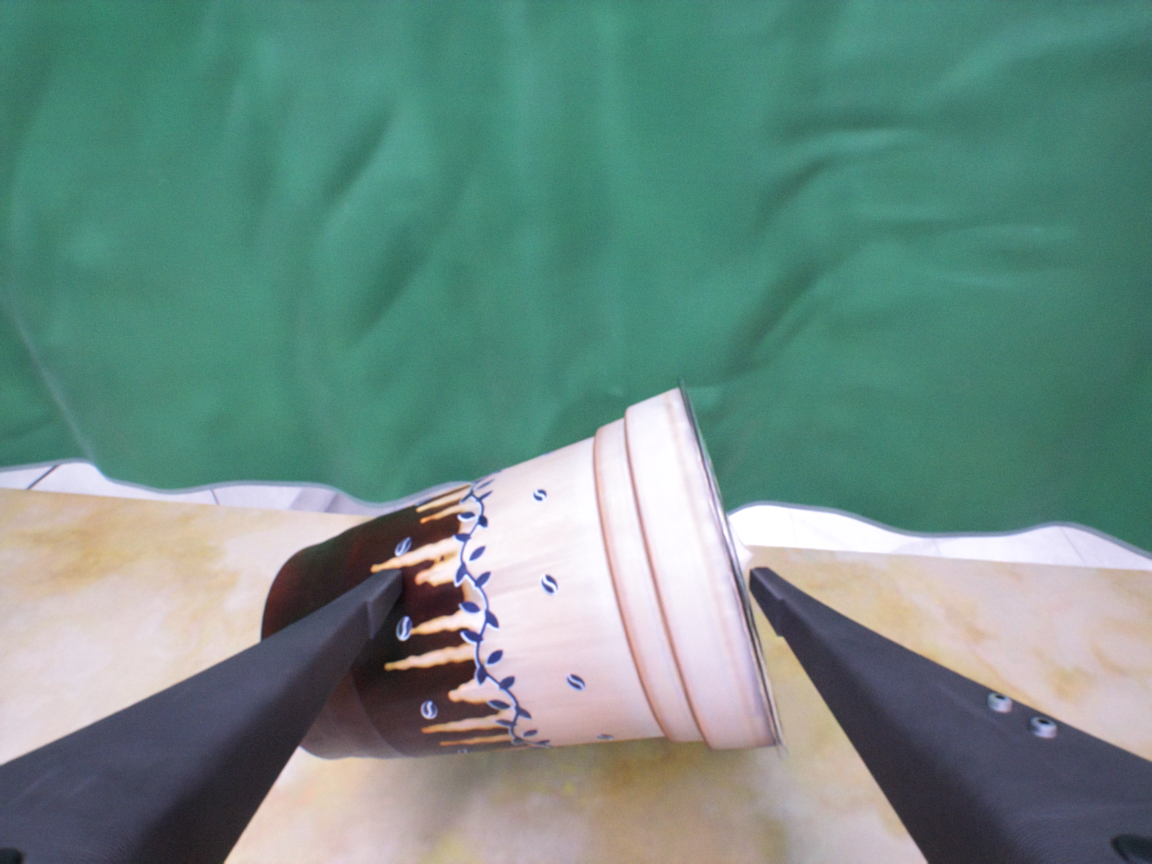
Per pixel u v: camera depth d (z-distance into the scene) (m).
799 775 0.224
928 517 0.313
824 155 0.235
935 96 0.220
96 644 0.270
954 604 0.286
